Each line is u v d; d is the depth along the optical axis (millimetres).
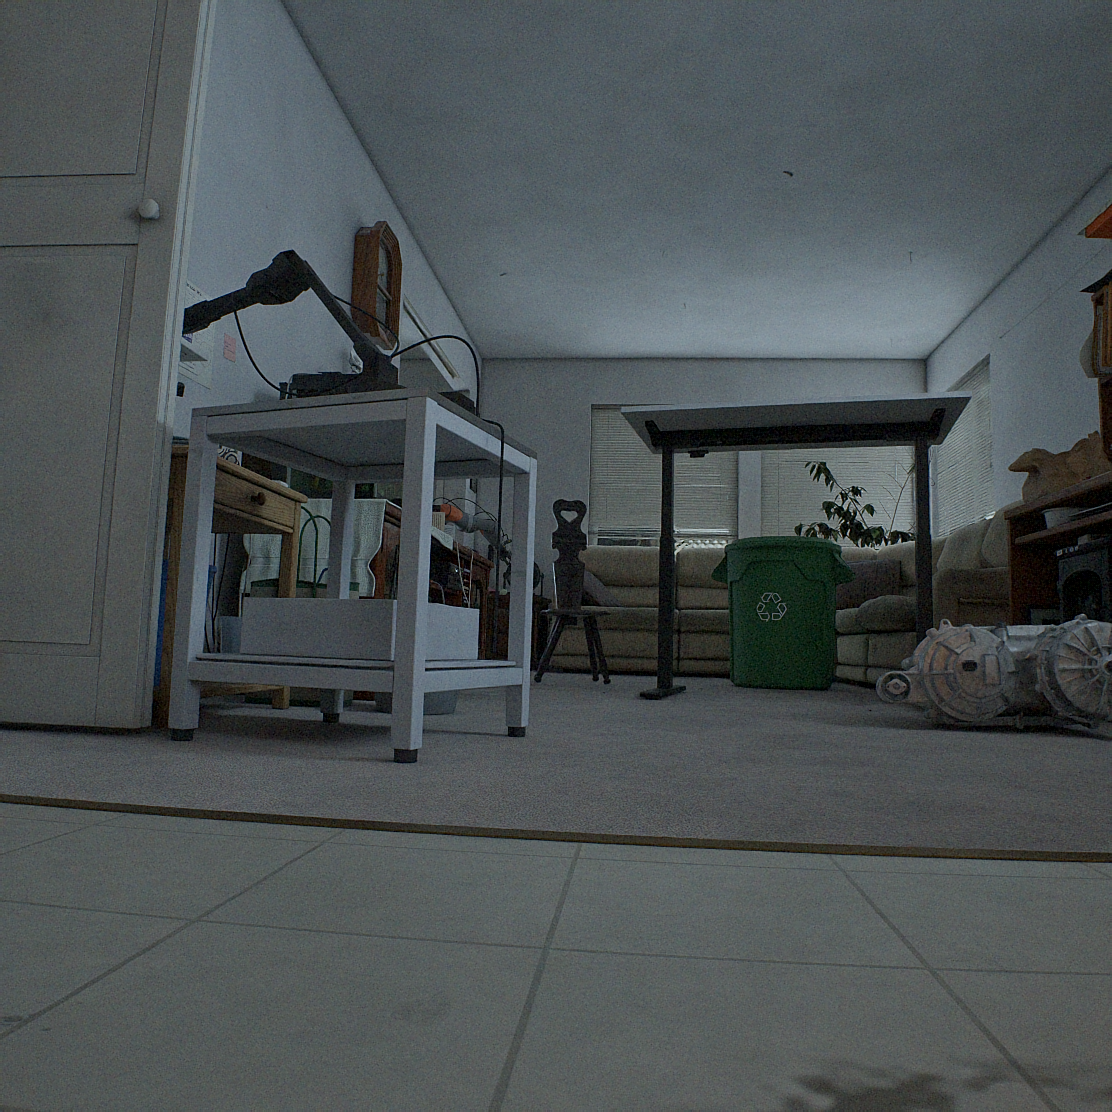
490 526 6151
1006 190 4048
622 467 6674
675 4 2942
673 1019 421
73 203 1554
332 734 1627
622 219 4514
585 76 3355
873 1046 393
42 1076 336
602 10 2985
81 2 1601
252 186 2813
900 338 6074
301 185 3215
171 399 1551
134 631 1464
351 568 2571
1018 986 466
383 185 4213
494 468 1773
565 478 6670
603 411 6738
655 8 2965
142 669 1476
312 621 1449
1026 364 4717
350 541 1907
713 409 3066
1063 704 1969
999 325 5093
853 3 2893
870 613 4071
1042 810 1014
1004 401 5016
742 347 6392
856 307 5557
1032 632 2149
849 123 3589
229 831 793
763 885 670
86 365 1519
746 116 3576
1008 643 2109
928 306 5486
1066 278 4244
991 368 5215
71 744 1330
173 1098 327
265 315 2947
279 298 1774
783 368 6591
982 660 2004
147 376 1512
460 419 1449
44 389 1517
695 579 6090
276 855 714
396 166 4055
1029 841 841
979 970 491
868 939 545
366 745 1480
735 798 1064
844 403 2937
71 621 1470
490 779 1159
